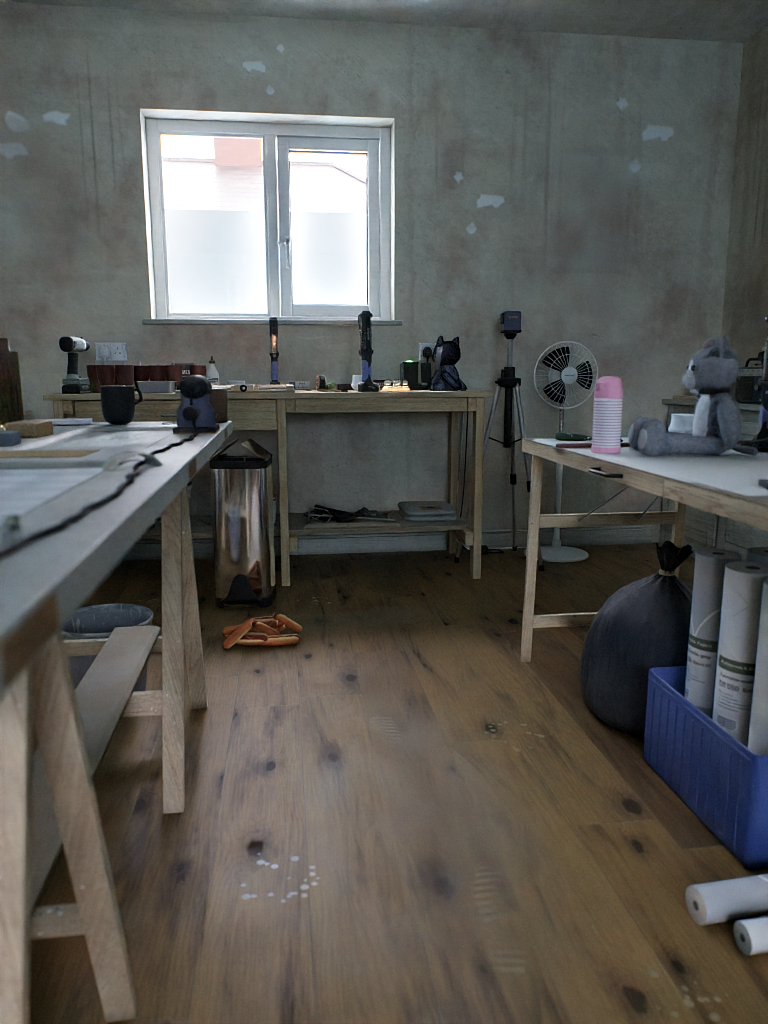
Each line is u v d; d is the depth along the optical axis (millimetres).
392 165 3710
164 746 1635
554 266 3838
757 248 3689
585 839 1524
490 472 3993
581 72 3683
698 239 3907
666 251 3897
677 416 2279
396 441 3899
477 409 3311
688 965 1199
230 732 1983
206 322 3640
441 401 3285
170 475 1018
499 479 4006
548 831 1551
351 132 3730
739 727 1557
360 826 1570
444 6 3374
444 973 1185
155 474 1028
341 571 3591
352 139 3751
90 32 3383
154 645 2004
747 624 1518
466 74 3617
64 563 547
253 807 1640
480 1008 1119
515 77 3648
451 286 3791
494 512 4036
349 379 3810
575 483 4064
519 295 3842
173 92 3470
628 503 4124
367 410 3252
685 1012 1111
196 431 1679
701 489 1330
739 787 1431
